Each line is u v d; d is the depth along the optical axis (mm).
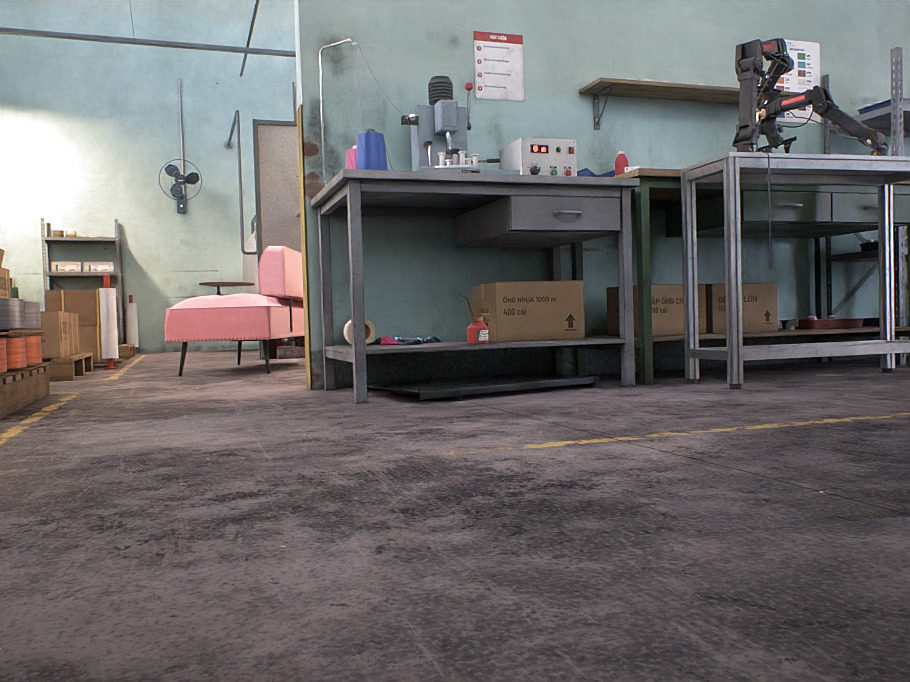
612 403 2513
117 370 5524
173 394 3367
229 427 2204
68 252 9002
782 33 4109
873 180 3316
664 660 640
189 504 1257
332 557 948
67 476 1534
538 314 3179
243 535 1061
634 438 1789
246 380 4100
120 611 789
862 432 1780
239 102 9568
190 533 1080
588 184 2984
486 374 3620
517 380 2992
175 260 9367
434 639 695
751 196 3311
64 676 645
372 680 620
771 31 4087
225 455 1725
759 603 759
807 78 4162
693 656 646
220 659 668
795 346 3235
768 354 2878
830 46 4209
